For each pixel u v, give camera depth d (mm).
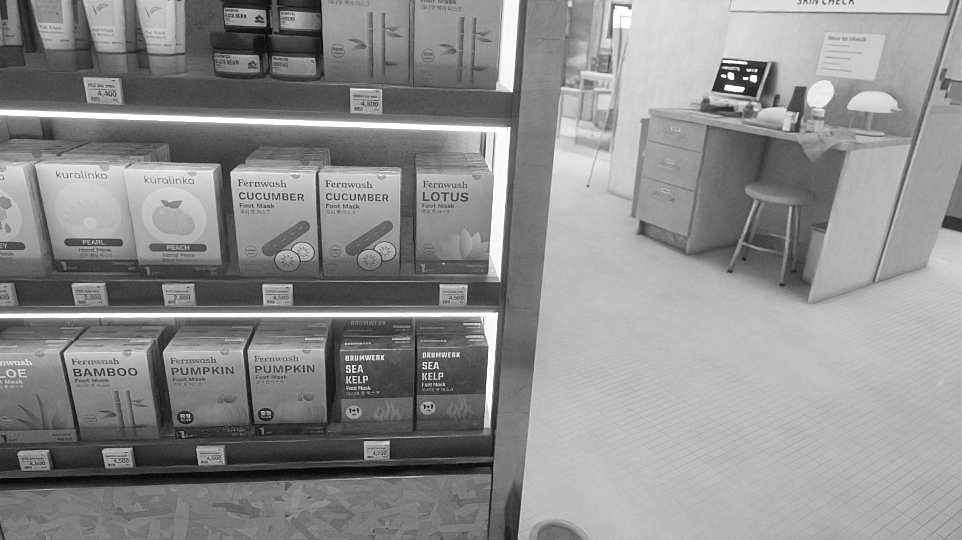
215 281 992
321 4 968
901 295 3118
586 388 2153
